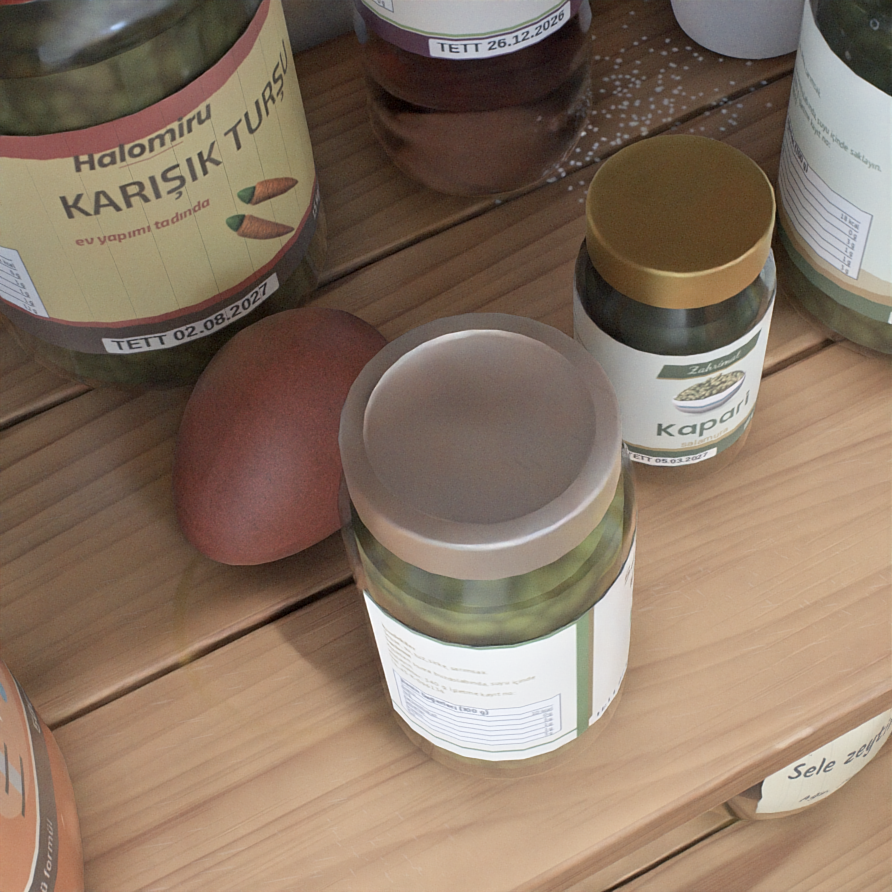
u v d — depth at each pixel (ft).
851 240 1.368
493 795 1.282
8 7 1.220
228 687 1.355
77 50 1.197
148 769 1.318
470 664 1.080
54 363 1.568
